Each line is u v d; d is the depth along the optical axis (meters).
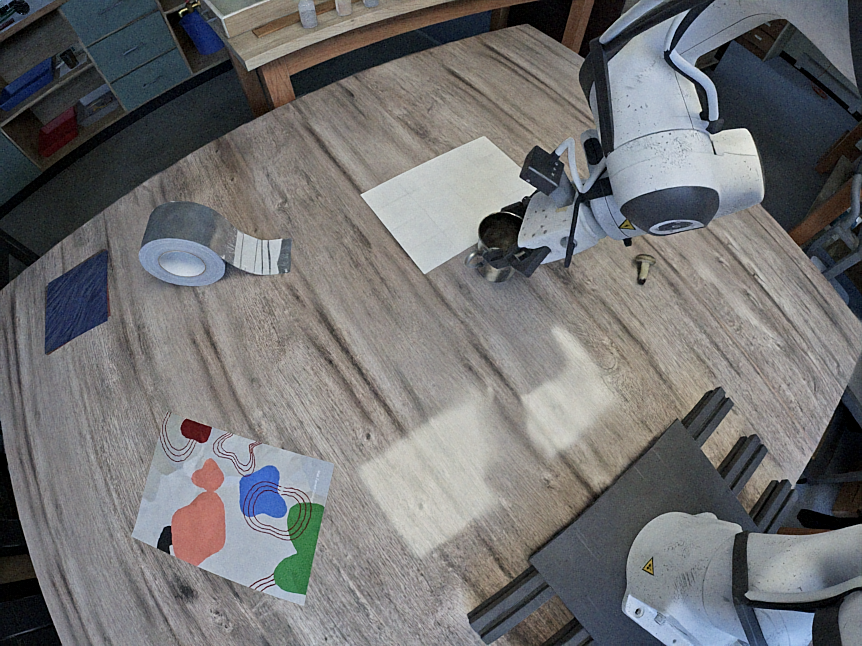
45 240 1.510
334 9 0.808
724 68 2.403
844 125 2.340
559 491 0.496
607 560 0.417
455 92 0.820
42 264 0.611
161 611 0.393
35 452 0.461
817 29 0.107
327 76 2.000
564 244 0.449
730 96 2.212
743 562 0.252
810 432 0.527
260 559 0.441
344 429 0.521
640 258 0.624
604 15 1.278
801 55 2.528
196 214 0.506
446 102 0.802
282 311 0.588
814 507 1.121
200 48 1.916
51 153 1.617
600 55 0.248
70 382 0.517
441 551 0.461
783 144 2.042
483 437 0.524
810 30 0.113
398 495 0.489
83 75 1.744
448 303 0.603
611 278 0.633
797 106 2.324
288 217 0.660
